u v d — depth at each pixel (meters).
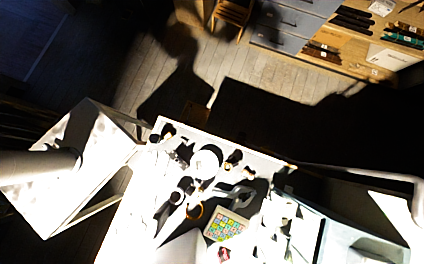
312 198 0.488
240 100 1.491
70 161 0.441
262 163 0.504
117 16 1.628
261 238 0.436
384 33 1.098
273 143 1.424
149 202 0.469
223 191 0.461
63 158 0.423
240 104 1.484
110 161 0.471
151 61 1.545
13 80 1.351
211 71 1.538
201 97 1.488
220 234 0.435
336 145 1.435
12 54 1.527
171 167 0.496
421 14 1.156
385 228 0.293
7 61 1.513
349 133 1.455
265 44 1.455
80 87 1.481
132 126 1.425
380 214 0.309
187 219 0.470
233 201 0.475
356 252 0.234
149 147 0.506
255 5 1.625
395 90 1.444
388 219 0.294
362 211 0.342
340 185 0.418
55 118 1.332
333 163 1.403
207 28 1.625
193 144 0.510
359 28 1.098
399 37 1.073
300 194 0.489
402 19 1.145
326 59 1.446
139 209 0.472
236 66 1.554
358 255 0.229
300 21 1.134
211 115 1.459
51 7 1.631
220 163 0.501
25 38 1.561
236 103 1.485
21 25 1.574
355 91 1.532
